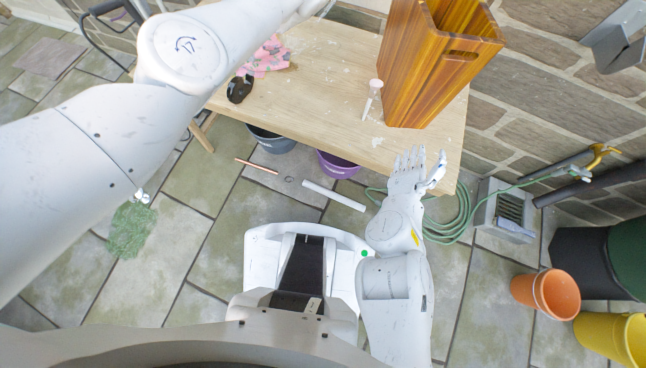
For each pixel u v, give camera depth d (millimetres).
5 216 100
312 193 1345
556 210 1319
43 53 1797
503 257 1220
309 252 725
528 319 1091
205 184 1354
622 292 897
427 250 1233
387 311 260
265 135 1471
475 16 402
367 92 691
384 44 621
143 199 1305
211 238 1241
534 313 1106
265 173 1384
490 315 1104
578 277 1047
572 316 887
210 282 1157
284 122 646
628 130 693
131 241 1217
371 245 331
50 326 1035
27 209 109
